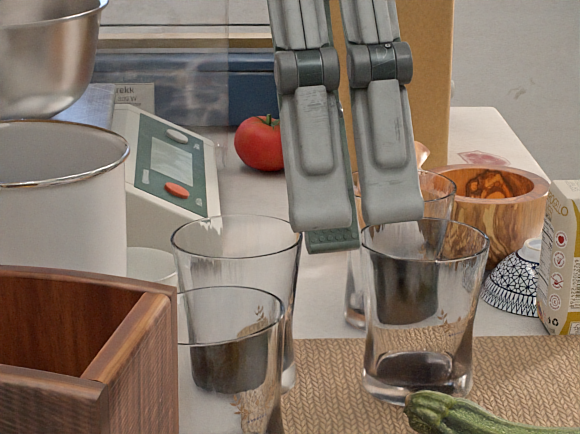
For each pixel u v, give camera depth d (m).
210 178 1.252
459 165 1.208
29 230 0.843
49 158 0.956
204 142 1.346
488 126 1.560
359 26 0.717
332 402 0.939
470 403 0.856
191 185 1.206
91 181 0.856
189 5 3.064
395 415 0.923
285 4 0.713
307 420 0.915
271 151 1.371
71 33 1.147
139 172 1.176
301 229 0.707
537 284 1.065
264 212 1.292
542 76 3.101
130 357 0.623
